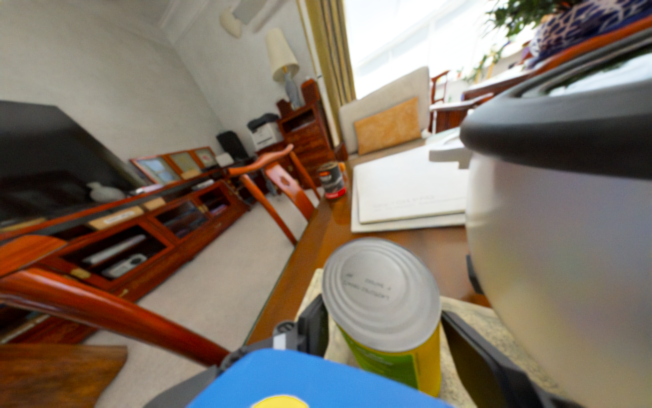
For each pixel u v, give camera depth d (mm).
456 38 3963
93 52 1630
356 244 130
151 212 1371
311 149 1950
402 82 1136
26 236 176
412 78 1113
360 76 4834
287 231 470
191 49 2162
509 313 95
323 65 1700
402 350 67
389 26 3760
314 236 336
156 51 2048
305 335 76
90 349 822
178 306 1065
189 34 2076
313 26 1574
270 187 2583
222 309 901
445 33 3961
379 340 73
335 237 309
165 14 1952
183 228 1856
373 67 4648
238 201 2237
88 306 182
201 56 2166
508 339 125
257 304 840
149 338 205
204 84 2363
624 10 645
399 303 83
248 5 1504
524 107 62
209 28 1967
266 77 2036
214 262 1400
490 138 64
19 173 1118
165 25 2036
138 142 1727
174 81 2142
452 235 223
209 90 2389
